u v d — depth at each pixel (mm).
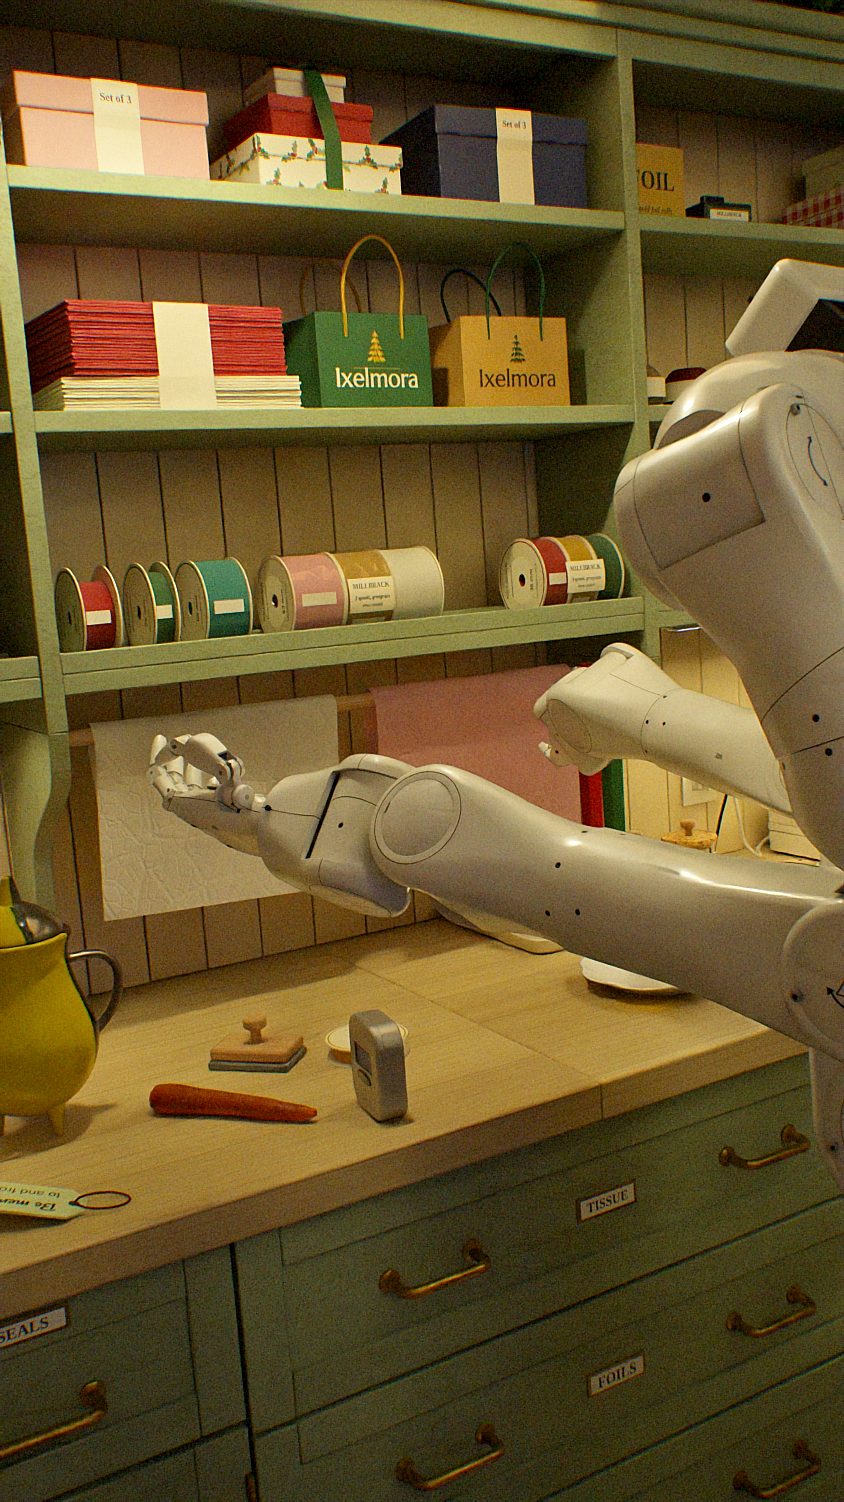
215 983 1740
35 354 1527
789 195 2189
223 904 1803
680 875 771
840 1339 1578
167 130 1477
